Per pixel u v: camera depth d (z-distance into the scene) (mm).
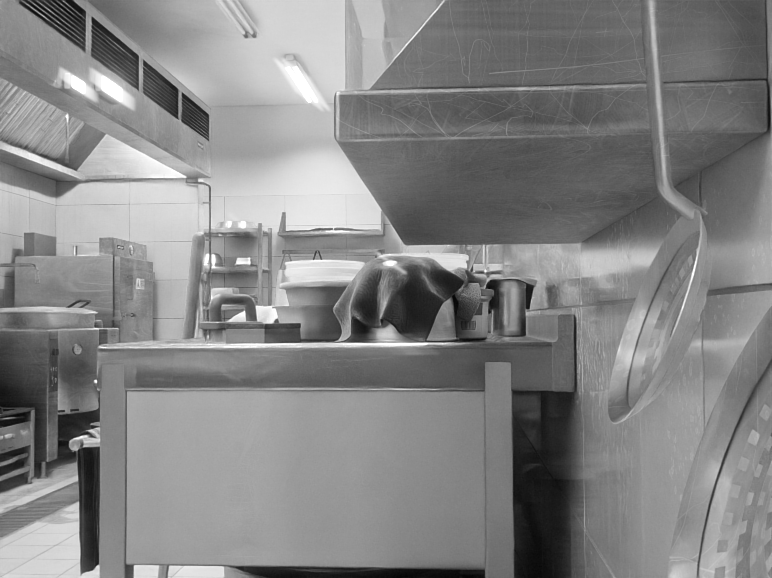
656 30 434
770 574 274
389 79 516
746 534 302
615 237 970
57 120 6412
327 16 6341
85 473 1480
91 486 1495
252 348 1332
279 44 6979
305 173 8887
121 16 6315
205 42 6918
